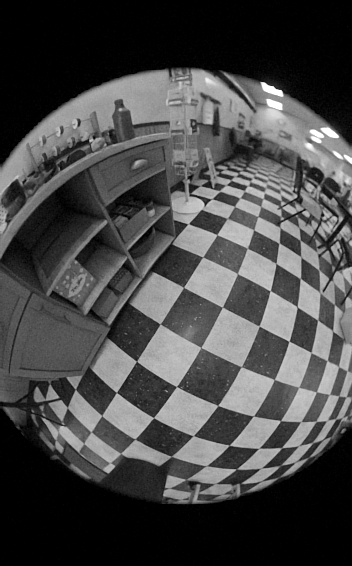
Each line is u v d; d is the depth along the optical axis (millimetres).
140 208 700
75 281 501
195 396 683
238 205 1448
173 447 483
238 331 852
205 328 875
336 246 1203
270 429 473
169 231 1049
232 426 550
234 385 697
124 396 678
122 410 625
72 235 451
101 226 463
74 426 460
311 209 864
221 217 1333
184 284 1015
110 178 352
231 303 938
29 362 249
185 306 945
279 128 1840
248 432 501
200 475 283
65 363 482
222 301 948
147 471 259
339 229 814
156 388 713
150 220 760
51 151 219
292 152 2590
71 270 461
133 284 912
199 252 1134
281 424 471
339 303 837
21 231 352
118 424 561
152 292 999
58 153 259
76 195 399
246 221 1308
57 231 497
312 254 1116
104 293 756
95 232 451
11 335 171
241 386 688
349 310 687
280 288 965
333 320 777
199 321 897
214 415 609
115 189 397
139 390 704
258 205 1471
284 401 574
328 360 626
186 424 587
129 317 924
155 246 1044
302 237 1229
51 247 442
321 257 1099
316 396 501
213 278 1026
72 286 493
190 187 1672
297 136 1624
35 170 205
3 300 144
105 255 716
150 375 753
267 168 2558
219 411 621
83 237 433
